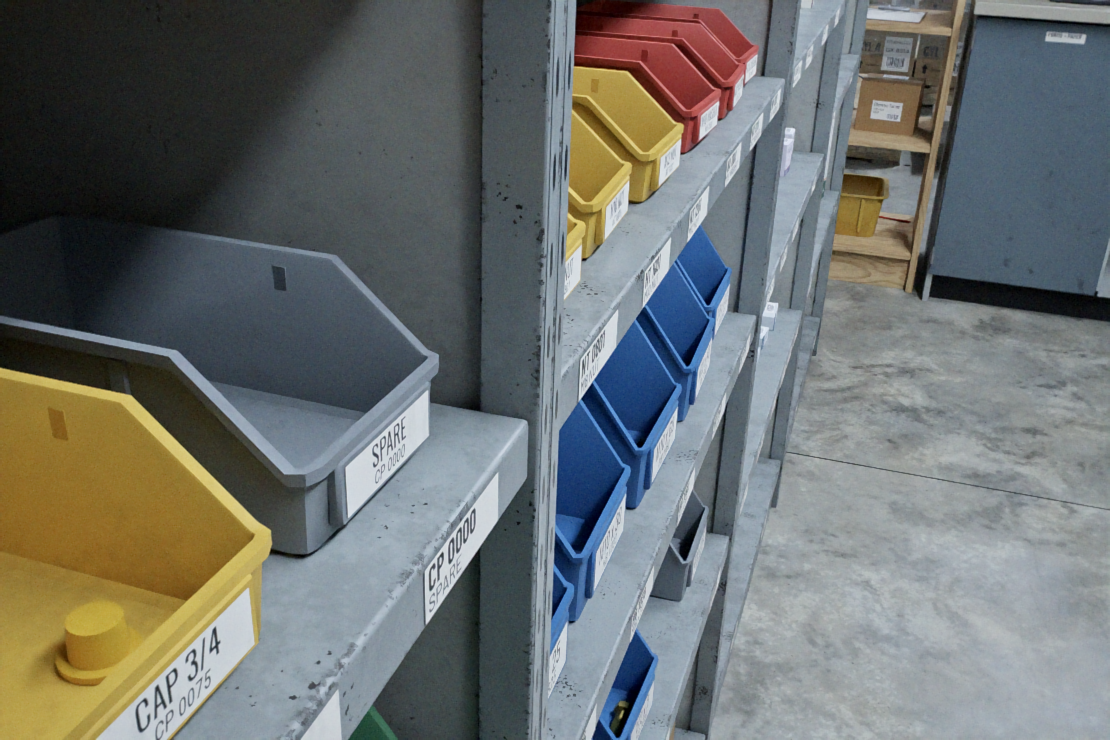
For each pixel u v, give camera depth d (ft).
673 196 2.704
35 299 1.614
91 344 1.231
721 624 5.342
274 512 1.258
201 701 1.018
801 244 7.534
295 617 1.189
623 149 2.578
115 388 1.255
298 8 1.503
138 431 1.104
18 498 1.198
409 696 1.969
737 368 4.255
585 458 3.054
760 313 4.652
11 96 1.710
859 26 9.661
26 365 1.295
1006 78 11.275
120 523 1.160
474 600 1.832
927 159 12.606
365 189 1.584
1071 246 11.735
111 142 1.686
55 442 1.147
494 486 1.502
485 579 1.779
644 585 2.915
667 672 4.250
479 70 1.459
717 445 4.977
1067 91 11.151
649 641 4.413
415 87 1.497
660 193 2.724
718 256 4.516
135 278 1.622
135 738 0.929
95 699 0.887
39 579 1.212
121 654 1.082
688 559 4.568
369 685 1.193
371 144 1.552
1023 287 12.282
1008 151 11.549
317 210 1.622
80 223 1.618
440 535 1.344
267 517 1.265
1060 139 11.349
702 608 4.618
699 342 4.071
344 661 1.131
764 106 3.747
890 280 12.849
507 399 1.627
